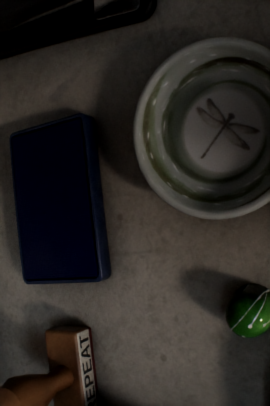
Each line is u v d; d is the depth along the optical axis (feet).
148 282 0.866
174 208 0.839
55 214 0.923
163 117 0.808
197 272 0.816
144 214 0.870
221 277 0.793
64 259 0.912
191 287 0.822
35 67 1.011
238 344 0.776
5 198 1.056
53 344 0.902
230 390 0.782
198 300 0.815
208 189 0.768
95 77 0.927
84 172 0.887
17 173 0.977
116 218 0.901
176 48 0.835
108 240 0.911
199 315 0.813
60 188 0.916
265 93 0.721
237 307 0.707
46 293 0.993
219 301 0.795
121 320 0.896
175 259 0.838
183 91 0.792
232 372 0.780
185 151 0.797
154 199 0.859
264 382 0.751
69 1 0.769
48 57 0.992
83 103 0.942
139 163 0.789
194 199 0.762
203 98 0.780
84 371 0.880
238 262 0.778
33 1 0.776
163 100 0.800
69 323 0.962
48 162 0.932
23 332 1.030
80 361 0.875
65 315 0.967
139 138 0.792
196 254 0.817
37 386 0.767
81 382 0.871
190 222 0.823
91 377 0.899
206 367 0.805
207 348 0.805
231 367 0.782
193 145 0.790
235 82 0.749
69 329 0.901
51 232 0.928
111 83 0.907
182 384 0.829
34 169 0.952
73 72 0.956
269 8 0.745
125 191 0.891
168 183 0.784
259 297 0.709
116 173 0.901
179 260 0.834
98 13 0.888
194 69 0.772
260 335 0.756
